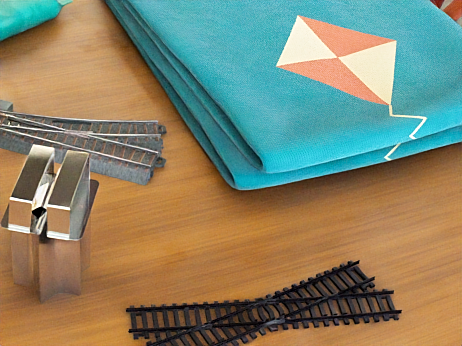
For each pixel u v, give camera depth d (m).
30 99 0.769
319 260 0.617
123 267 0.611
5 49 0.832
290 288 0.596
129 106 0.763
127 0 0.853
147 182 0.684
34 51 0.830
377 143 0.668
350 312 0.577
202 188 0.679
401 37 0.793
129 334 0.562
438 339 0.557
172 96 0.767
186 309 0.576
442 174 0.694
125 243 0.630
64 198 0.538
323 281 0.598
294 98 0.715
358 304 0.582
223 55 0.760
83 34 0.856
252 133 0.666
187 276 0.604
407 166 0.702
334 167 0.678
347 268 0.607
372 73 0.751
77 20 0.877
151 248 0.626
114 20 0.878
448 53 0.773
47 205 0.533
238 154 0.679
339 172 0.696
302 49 0.775
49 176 0.589
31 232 0.546
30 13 0.842
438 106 0.699
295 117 0.692
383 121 0.683
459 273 0.605
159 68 0.783
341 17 0.820
